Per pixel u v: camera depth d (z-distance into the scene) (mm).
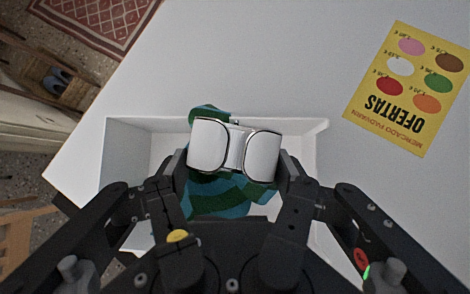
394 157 352
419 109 356
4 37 827
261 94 392
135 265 66
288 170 118
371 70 373
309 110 378
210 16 423
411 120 355
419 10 376
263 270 56
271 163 127
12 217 807
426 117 353
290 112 381
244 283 61
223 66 407
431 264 65
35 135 862
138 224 352
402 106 359
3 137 752
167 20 434
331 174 361
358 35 384
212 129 122
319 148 368
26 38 1470
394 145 354
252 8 415
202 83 408
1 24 1325
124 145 316
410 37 372
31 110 1026
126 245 262
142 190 108
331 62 384
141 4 1387
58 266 65
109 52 1367
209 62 412
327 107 375
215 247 72
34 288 59
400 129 355
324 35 391
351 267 340
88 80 1252
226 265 66
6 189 1346
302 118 246
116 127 297
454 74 356
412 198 342
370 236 79
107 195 96
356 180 355
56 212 1287
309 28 396
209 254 70
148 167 391
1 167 1369
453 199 335
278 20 405
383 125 359
